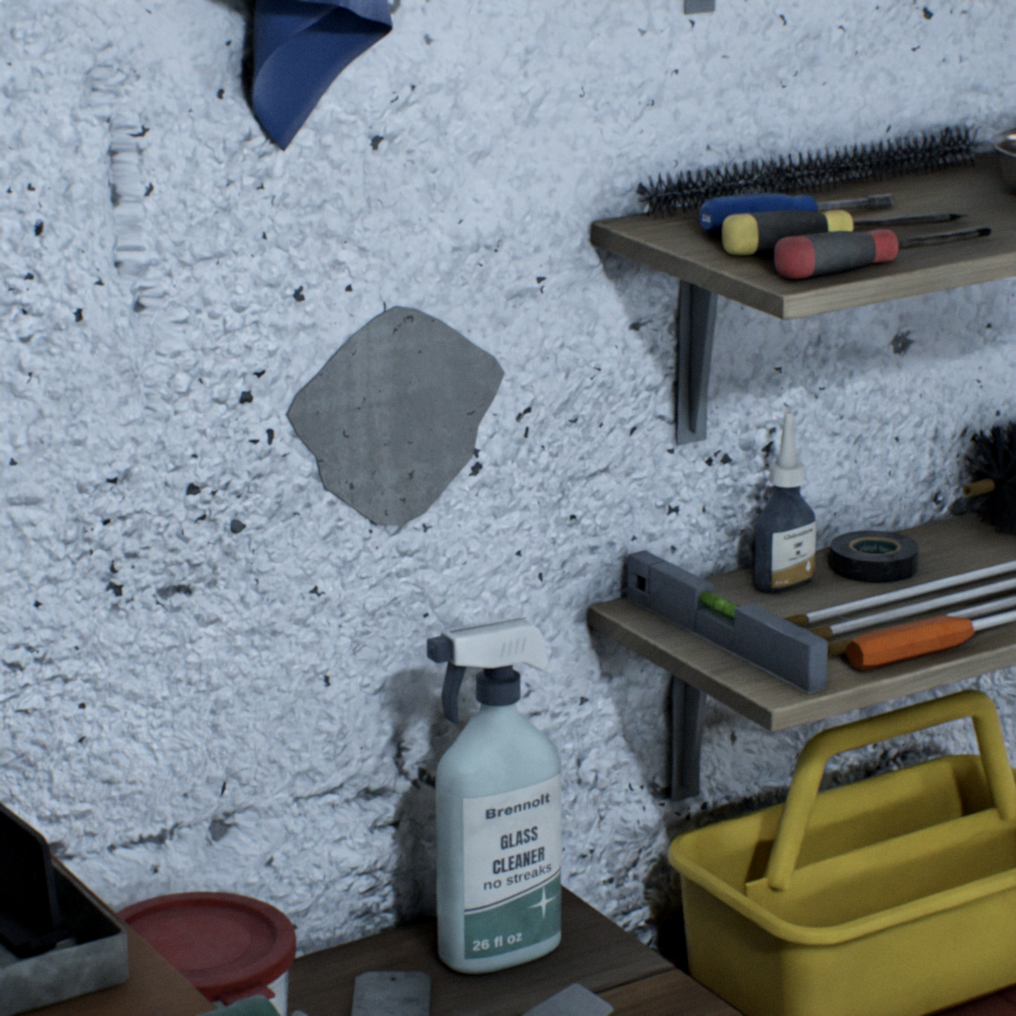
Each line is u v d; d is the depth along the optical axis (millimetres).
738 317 2394
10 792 2168
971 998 2436
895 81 2399
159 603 2192
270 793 2294
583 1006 2189
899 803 2577
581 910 2389
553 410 2323
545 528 2354
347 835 2340
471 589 2335
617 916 2510
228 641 2228
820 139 2380
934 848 2480
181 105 2071
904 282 2137
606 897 2500
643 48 2260
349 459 2231
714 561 2460
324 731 2299
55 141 2029
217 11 2066
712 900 2403
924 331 2503
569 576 2383
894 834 2581
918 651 2272
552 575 2372
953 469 2570
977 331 2538
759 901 2391
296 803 2311
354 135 2151
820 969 2324
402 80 2151
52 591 2138
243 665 2243
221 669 2233
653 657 2323
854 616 2366
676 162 2311
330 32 2111
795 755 2567
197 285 2120
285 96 2107
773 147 2356
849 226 2203
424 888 2398
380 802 2352
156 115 2063
